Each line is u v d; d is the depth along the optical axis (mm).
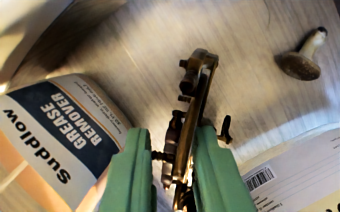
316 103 209
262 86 191
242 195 72
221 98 190
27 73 101
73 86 120
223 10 150
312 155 180
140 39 149
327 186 143
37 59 99
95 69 151
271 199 160
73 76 128
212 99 189
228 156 88
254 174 198
